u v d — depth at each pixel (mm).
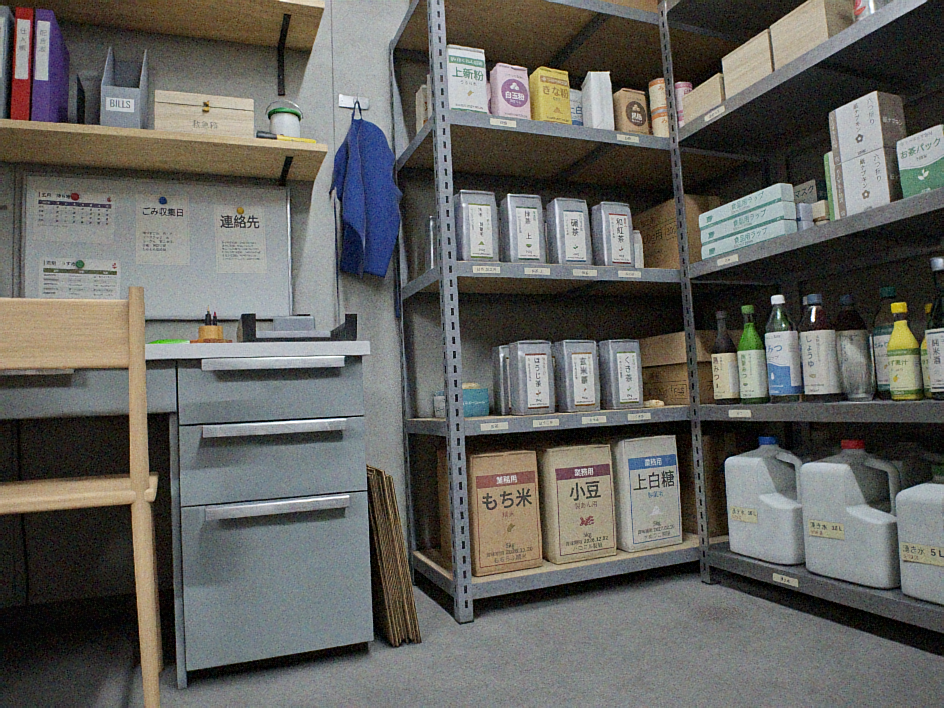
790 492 1795
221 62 2029
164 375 1365
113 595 1795
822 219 1702
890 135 1406
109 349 1125
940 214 1445
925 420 1302
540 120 1964
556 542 1847
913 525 1359
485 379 2265
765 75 1696
